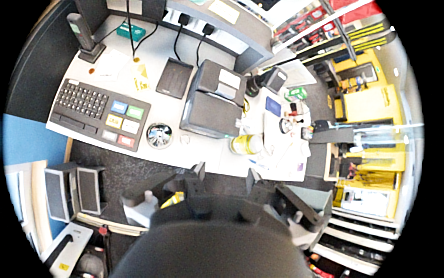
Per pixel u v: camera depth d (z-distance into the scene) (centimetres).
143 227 99.3
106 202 87.0
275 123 59.0
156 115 37.1
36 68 10.9
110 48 30.0
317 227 5.2
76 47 22.7
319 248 94.4
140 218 6.4
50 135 47.7
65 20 12.3
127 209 6.6
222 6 23.9
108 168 91.5
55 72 18.4
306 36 62.1
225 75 33.0
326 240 132.7
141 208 6.9
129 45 32.9
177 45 40.4
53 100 21.3
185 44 41.7
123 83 32.7
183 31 40.4
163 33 38.1
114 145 29.9
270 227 5.8
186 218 6.2
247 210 6.2
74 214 52.1
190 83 42.1
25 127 24.7
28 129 27.1
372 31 27.2
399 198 103.7
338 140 101.3
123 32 29.6
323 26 50.0
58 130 22.6
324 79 330.5
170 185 11.2
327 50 70.4
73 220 63.8
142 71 35.2
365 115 246.7
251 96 52.0
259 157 53.3
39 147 37.5
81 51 23.3
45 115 19.1
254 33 27.8
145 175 106.0
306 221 6.0
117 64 31.2
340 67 405.4
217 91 30.0
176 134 39.5
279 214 9.2
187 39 42.1
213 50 46.7
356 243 84.0
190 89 37.4
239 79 34.9
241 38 27.5
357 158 178.2
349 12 29.1
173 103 39.5
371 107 226.0
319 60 81.9
